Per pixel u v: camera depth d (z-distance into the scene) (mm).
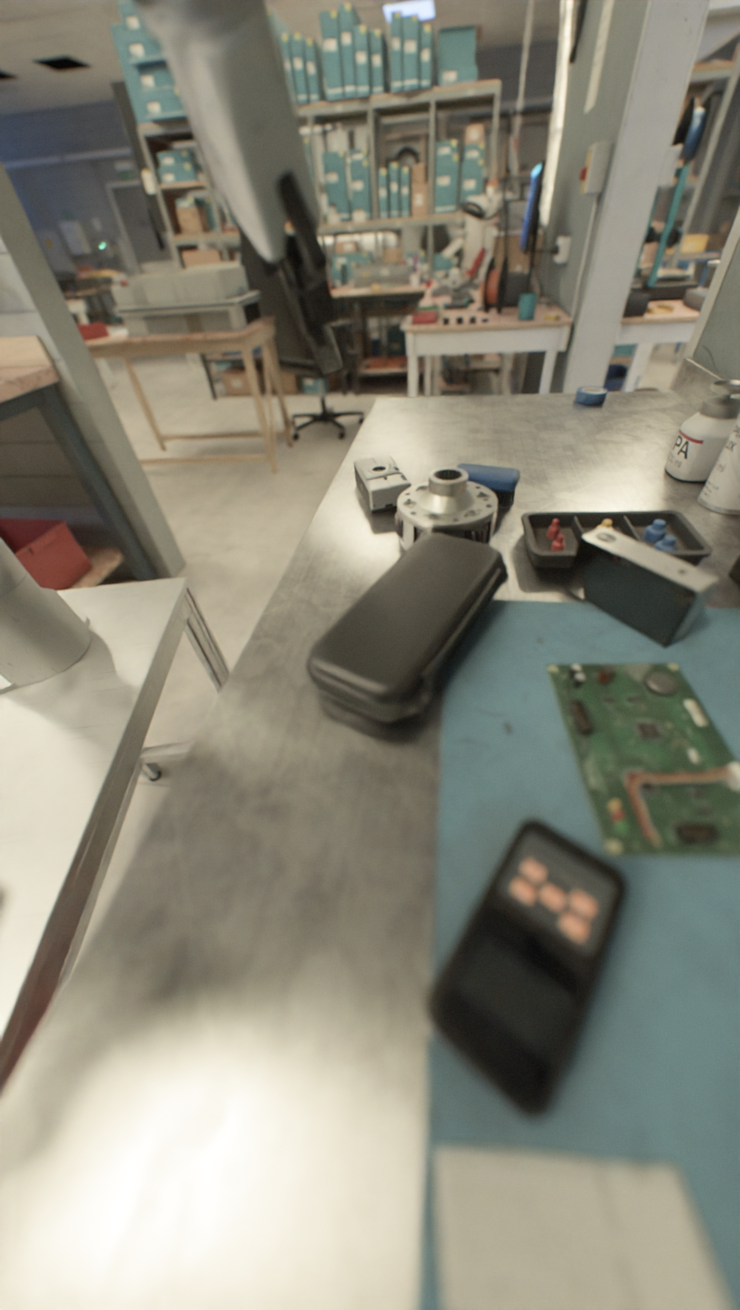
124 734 581
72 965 883
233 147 244
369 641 340
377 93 3375
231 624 1826
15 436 1660
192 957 232
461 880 250
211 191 3887
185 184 3877
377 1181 174
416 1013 210
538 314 1943
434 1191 170
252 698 362
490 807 280
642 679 345
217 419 4000
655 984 211
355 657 329
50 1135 188
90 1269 162
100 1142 185
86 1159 182
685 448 583
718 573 448
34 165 7920
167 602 789
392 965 224
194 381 5196
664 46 1234
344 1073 196
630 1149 174
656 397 883
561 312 1946
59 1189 177
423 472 678
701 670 353
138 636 724
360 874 257
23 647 628
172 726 1453
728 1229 159
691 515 536
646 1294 151
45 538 1600
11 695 642
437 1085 191
